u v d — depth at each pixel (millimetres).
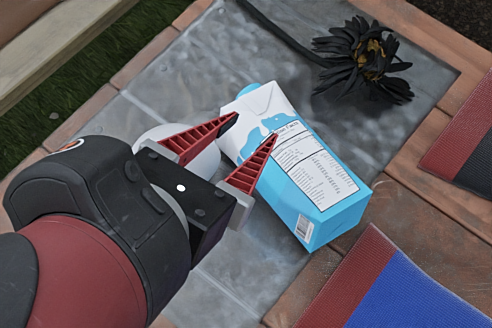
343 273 662
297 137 656
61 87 1549
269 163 653
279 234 689
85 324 348
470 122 735
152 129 678
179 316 653
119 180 413
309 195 629
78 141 430
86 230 388
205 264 675
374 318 644
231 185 505
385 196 709
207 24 799
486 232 694
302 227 645
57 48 1053
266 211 700
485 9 1659
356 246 675
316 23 801
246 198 498
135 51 1593
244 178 527
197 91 760
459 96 762
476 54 786
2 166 1463
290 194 639
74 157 406
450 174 713
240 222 500
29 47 1053
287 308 658
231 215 499
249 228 692
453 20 1644
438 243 688
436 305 651
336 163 643
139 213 412
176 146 532
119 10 1110
